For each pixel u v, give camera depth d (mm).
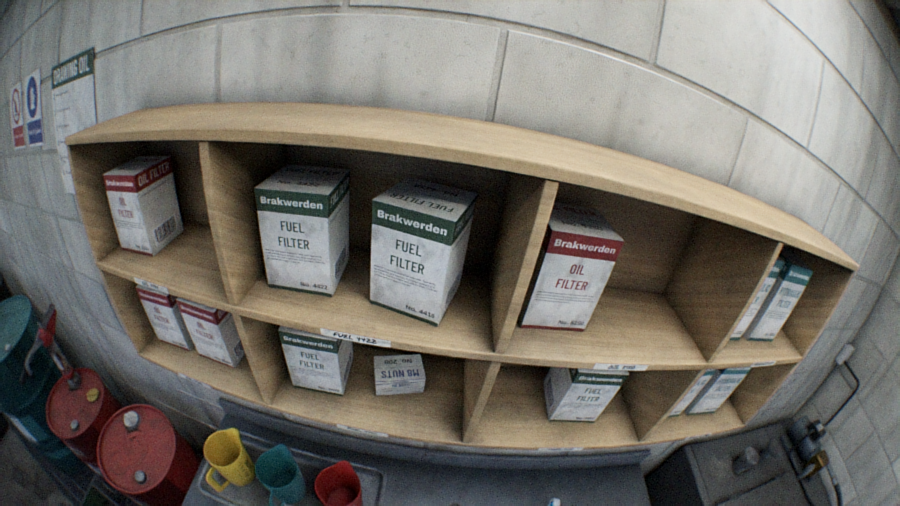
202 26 379
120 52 374
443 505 809
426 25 392
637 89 411
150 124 297
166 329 524
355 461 893
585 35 382
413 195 398
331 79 433
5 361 421
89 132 278
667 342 447
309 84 436
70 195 540
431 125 360
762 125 403
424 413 560
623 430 552
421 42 405
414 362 606
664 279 558
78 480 700
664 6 341
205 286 409
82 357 1035
